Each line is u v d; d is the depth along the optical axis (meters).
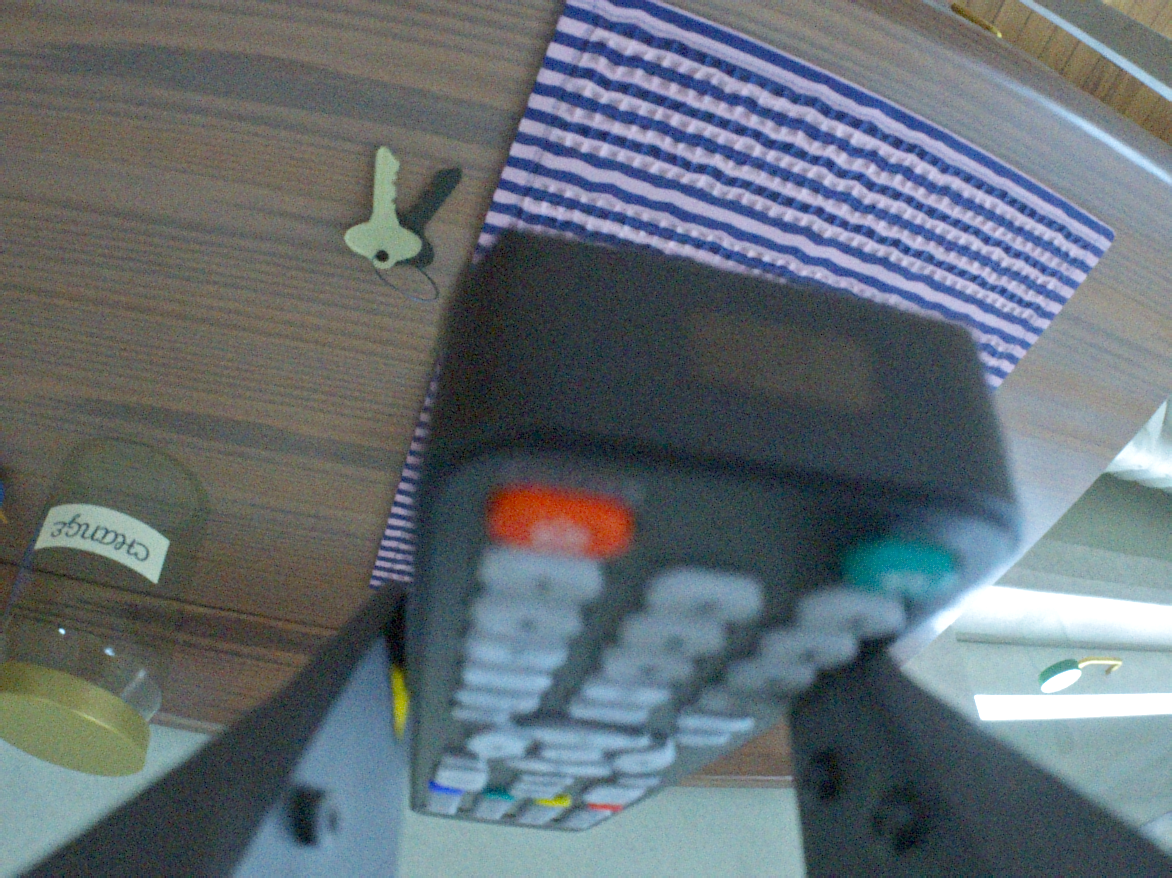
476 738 0.109
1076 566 0.881
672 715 0.098
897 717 0.069
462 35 0.252
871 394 0.055
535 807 0.162
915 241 0.315
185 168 0.279
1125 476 0.896
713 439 0.050
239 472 0.403
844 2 0.246
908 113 0.273
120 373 0.350
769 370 0.054
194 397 0.364
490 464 0.052
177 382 0.356
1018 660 0.821
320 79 0.260
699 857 0.531
